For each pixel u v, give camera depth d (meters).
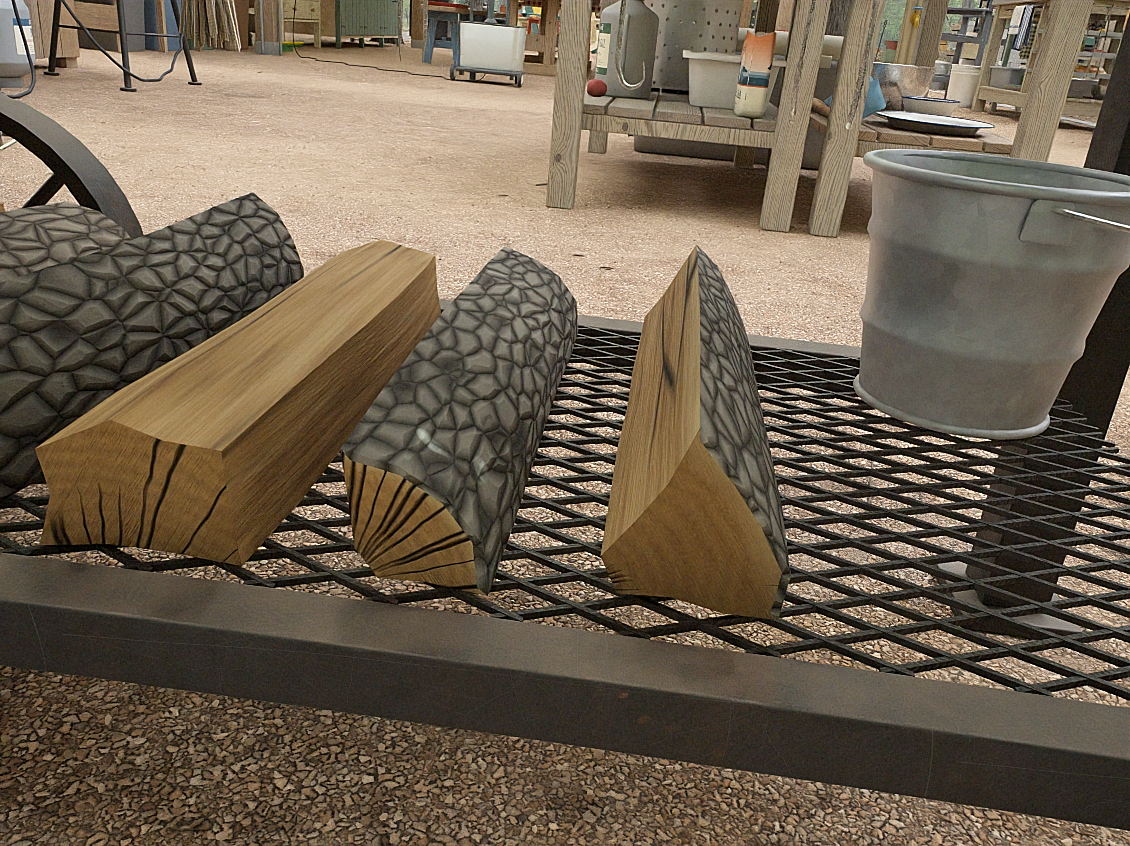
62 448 0.361
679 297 0.595
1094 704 0.342
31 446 0.419
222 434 0.371
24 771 0.533
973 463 0.540
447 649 0.337
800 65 1.055
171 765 0.545
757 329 1.480
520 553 0.403
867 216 2.602
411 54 9.576
